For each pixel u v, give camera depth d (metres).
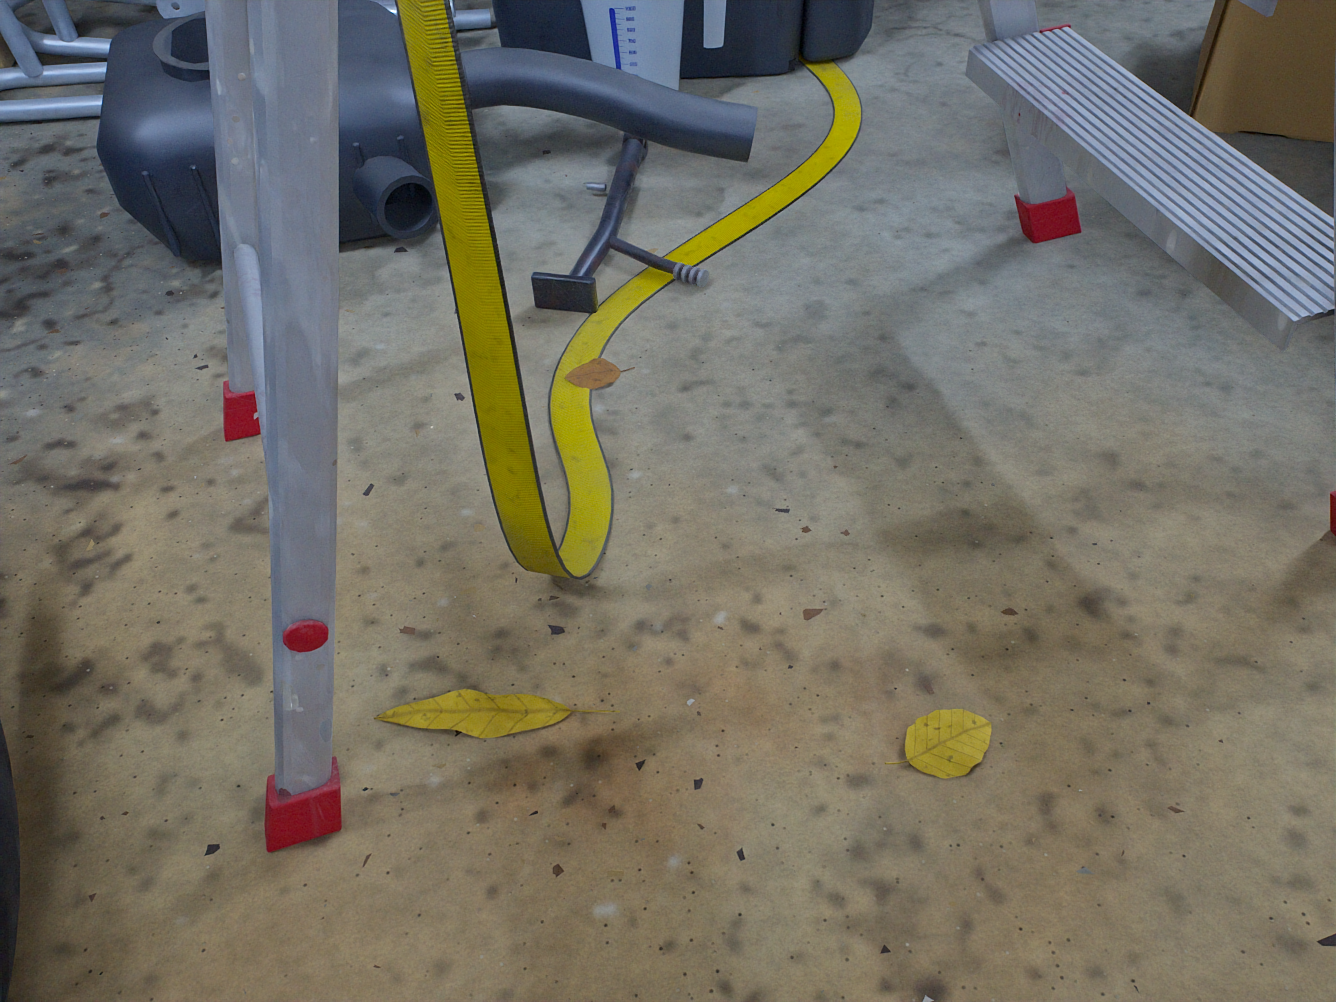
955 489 0.933
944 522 0.909
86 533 0.935
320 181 0.484
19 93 1.450
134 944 0.702
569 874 0.719
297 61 0.453
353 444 0.996
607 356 1.068
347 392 1.044
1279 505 0.909
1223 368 1.022
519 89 1.203
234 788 0.770
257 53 0.450
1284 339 0.735
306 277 0.508
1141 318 1.075
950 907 0.696
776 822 0.737
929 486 0.937
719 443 0.981
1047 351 1.048
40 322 1.130
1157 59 1.412
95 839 0.750
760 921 0.694
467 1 1.605
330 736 0.696
